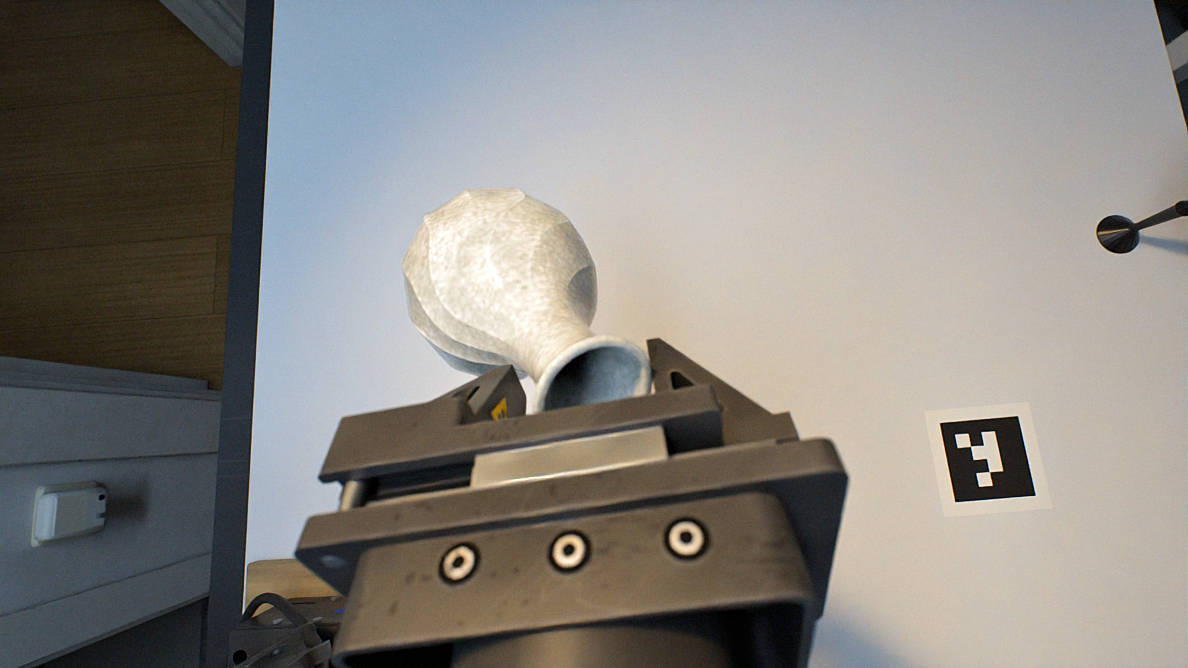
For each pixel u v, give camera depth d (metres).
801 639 0.096
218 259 1.250
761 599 0.083
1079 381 0.437
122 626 0.839
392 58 0.518
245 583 0.444
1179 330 0.439
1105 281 0.449
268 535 0.449
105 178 1.300
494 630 0.088
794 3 0.506
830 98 0.489
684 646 0.090
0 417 0.682
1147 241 0.453
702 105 0.494
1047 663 0.404
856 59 0.494
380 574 0.099
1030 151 0.471
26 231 1.287
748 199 0.477
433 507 0.103
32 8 1.393
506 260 0.177
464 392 0.153
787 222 0.471
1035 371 0.440
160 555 0.917
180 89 1.331
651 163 0.487
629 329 0.463
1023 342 0.444
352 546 0.103
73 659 1.118
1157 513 0.418
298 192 0.500
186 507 0.979
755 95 0.493
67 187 1.301
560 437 0.110
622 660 0.085
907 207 0.468
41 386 0.746
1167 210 0.409
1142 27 0.485
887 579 0.420
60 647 0.732
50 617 0.722
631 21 0.512
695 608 0.084
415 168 0.498
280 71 0.522
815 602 0.084
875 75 0.490
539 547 0.097
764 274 0.465
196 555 0.993
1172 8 1.421
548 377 0.136
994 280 0.454
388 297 0.479
